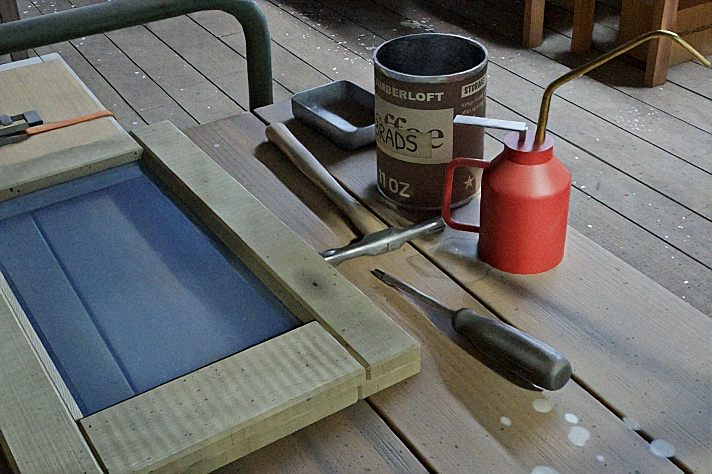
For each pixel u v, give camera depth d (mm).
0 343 678
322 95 1056
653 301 737
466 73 795
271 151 975
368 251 799
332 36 3552
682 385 655
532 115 2916
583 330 710
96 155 921
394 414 641
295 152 937
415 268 787
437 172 840
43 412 615
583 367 675
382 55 858
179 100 3108
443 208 804
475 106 822
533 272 773
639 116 2883
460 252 805
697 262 2221
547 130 2834
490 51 3367
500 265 777
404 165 844
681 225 2358
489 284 764
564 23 3578
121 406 617
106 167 914
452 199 860
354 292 715
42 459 580
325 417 641
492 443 615
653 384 657
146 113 3031
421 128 817
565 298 744
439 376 672
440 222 824
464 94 806
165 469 577
